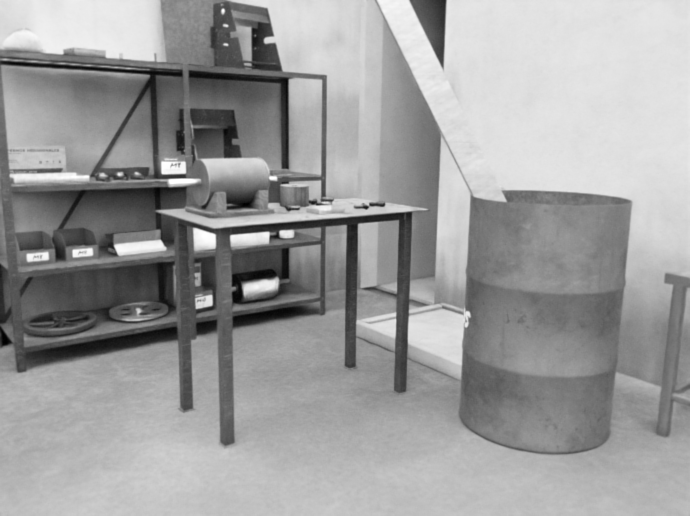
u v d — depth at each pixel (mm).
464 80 3657
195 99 3727
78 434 2370
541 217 2141
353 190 4522
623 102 2917
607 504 1978
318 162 4308
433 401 2712
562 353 2211
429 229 4961
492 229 2258
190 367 2555
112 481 2060
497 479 2110
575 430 2273
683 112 2711
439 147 4885
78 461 2179
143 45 3502
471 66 3605
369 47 4346
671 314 2353
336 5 4196
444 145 3832
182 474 2109
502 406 2314
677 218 2776
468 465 2196
